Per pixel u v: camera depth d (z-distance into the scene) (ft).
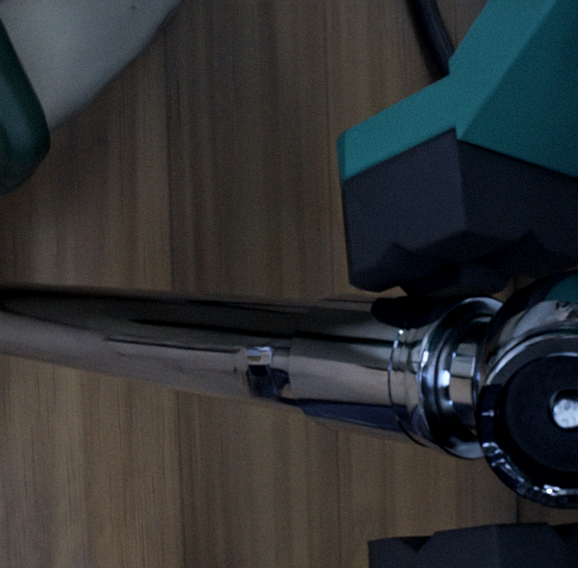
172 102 0.915
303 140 0.998
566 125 0.324
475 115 0.306
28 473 0.845
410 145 0.326
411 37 1.075
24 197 0.838
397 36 1.064
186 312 0.430
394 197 0.329
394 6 1.060
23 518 0.843
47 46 0.381
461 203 0.308
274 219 0.981
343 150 0.351
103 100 0.876
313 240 1.008
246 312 0.401
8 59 0.357
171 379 0.440
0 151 0.370
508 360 0.271
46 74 0.385
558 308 0.285
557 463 0.284
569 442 0.282
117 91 0.883
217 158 0.943
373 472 1.059
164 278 0.915
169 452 0.922
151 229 0.906
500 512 1.171
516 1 0.296
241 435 0.966
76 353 0.500
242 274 0.962
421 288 0.364
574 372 0.279
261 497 0.980
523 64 0.298
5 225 0.829
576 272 0.298
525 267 0.342
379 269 0.336
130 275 0.896
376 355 0.333
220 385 0.410
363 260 0.336
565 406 0.279
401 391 0.323
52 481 0.858
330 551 1.030
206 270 0.939
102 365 0.485
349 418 0.350
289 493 0.999
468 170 0.313
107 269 0.883
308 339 0.360
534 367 0.282
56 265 0.856
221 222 0.947
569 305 0.284
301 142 0.997
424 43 1.085
